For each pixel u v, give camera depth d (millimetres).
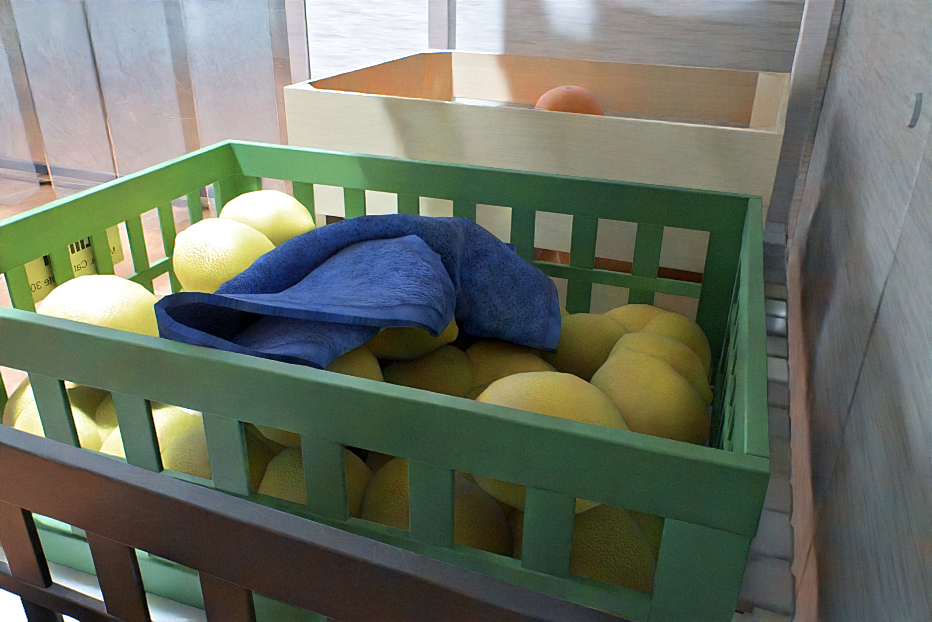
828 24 770
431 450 264
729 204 482
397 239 403
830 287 562
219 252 442
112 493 220
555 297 458
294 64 1094
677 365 440
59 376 314
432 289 363
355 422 271
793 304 808
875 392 357
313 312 317
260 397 281
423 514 282
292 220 512
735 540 240
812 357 591
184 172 540
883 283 384
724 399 446
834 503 407
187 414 381
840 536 378
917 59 396
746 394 265
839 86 739
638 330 482
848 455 393
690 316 585
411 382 419
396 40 1030
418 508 281
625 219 508
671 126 533
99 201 469
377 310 336
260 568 208
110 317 368
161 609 350
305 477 294
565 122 560
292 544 199
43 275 449
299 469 341
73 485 226
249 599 222
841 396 441
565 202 517
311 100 633
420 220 418
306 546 197
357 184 564
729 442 349
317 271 401
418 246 394
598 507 318
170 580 348
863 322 415
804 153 909
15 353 317
